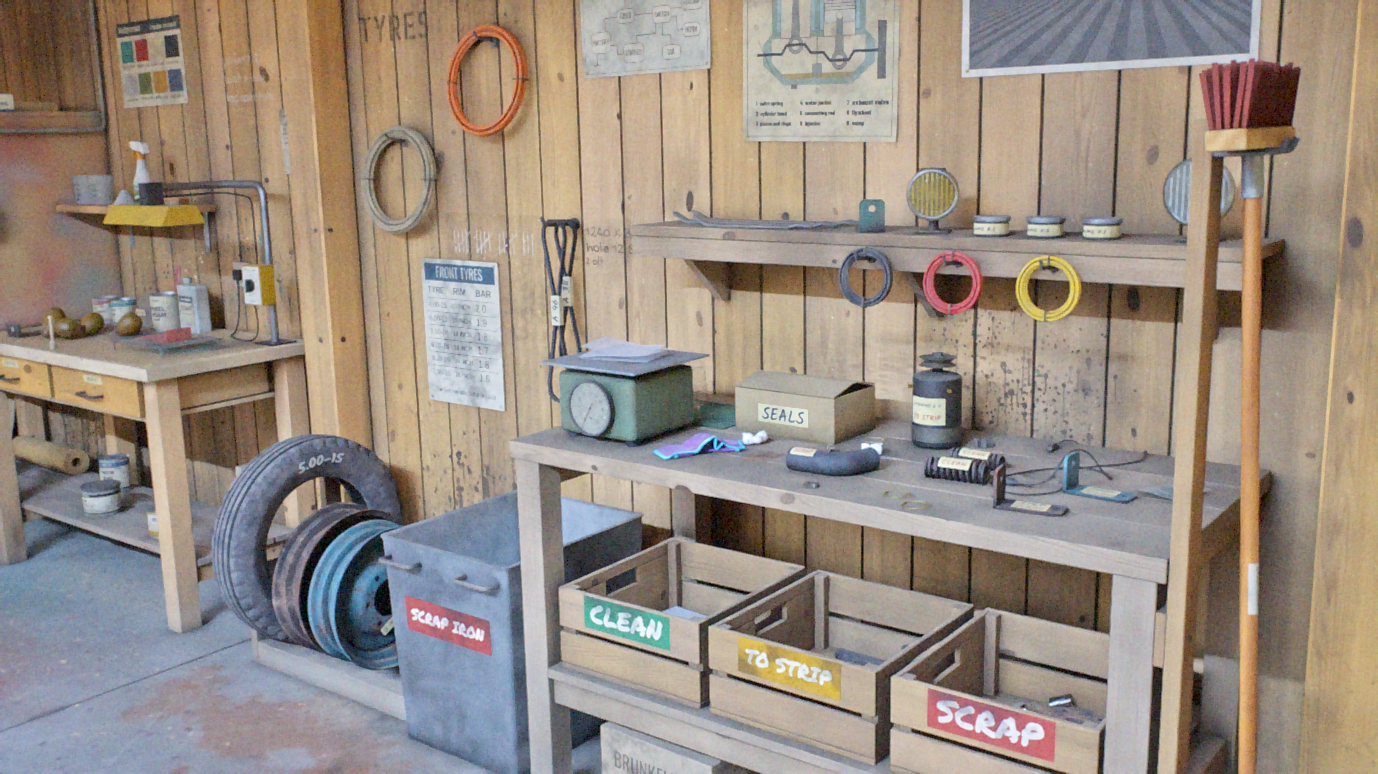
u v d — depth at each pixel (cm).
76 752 327.1
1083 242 242.6
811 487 241.7
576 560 313.6
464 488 397.0
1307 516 247.8
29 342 436.3
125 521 448.7
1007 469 252.2
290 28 388.5
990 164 275.0
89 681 369.7
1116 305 263.6
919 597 277.9
